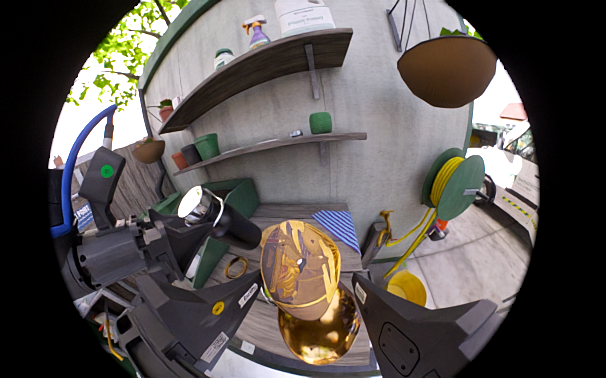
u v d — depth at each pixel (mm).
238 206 526
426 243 822
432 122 264
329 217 521
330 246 85
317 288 64
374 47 186
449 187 233
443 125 241
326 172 556
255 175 658
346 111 385
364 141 432
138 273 430
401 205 536
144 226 61
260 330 165
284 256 83
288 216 581
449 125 223
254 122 491
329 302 53
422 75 96
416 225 573
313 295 60
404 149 387
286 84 370
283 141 313
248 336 148
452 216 276
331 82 331
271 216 602
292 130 483
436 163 299
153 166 760
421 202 483
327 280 66
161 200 775
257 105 442
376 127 383
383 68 231
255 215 630
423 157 365
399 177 462
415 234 615
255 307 223
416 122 302
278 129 492
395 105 303
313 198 655
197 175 786
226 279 302
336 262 75
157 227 54
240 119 492
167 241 56
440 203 278
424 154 356
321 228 471
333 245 84
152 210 87
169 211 634
